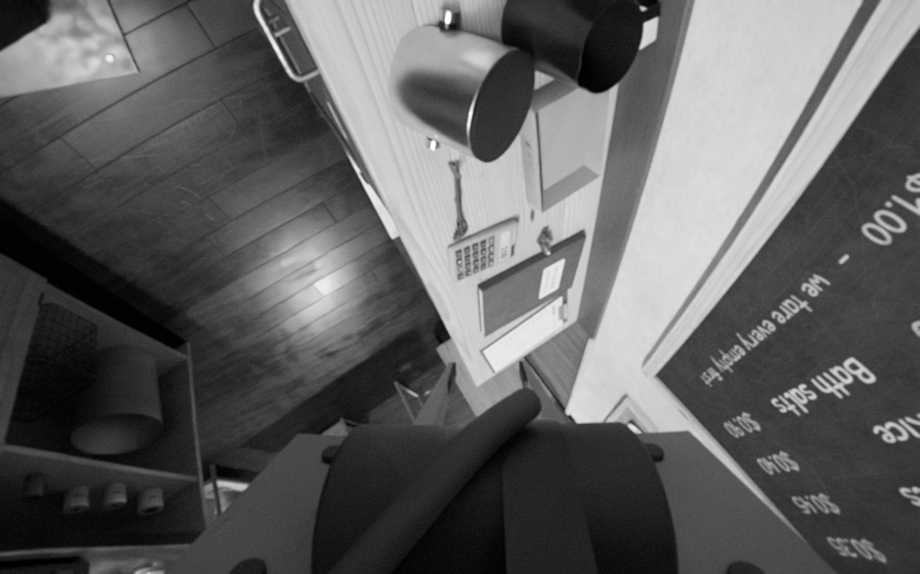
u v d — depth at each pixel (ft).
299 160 4.146
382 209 4.871
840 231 1.182
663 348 2.700
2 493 2.410
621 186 2.206
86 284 3.708
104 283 3.823
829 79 1.003
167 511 3.664
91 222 3.341
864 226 1.094
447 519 0.172
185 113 3.199
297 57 2.519
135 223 3.603
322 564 0.166
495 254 2.209
